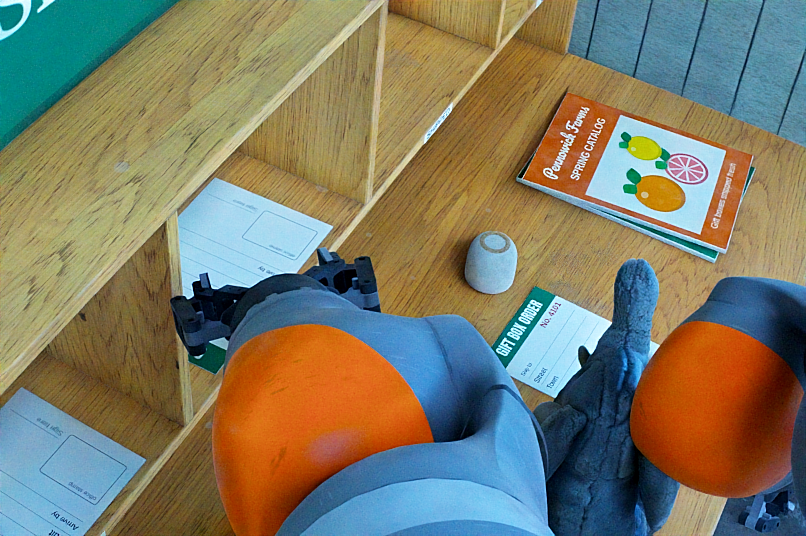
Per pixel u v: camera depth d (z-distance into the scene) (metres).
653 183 1.561
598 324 1.397
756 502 1.013
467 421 0.594
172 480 1.201
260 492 0.562
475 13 1.396
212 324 0.812
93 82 0.911
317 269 0.849
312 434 0.562
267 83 0.925
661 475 1.035
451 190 1.538
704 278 1.467
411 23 1.442
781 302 0.809
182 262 1.134
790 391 0.795
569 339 1.377
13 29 0.801
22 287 0.759
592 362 1.095
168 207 0.826
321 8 1.003
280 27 0.979
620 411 1.047
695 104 1.715
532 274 1.446
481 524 0.428
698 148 1.622
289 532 0.460
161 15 0.980
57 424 0.992
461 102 1.667
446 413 0.604
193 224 1.171
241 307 0.777
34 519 0.925
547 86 1.710
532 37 1.774
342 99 1.133
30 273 0.768
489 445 0.516
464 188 1.543
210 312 0.858
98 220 0.807
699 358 0.806
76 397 1.015
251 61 0.944
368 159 1.167
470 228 1.492
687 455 0.789
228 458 0.576
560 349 1.365
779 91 2.021
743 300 0.831
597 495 1.066
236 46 0.956
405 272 1.431
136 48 0.945
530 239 1.488
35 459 0.965
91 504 0.941
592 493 1.066
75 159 0.848
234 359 0.652
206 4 0.995
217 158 0.866
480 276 1.400
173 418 1.003
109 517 0.936
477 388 0.603
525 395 1.316
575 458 1.060
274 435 0.562
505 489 0.473
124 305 0.928
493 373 0.599
